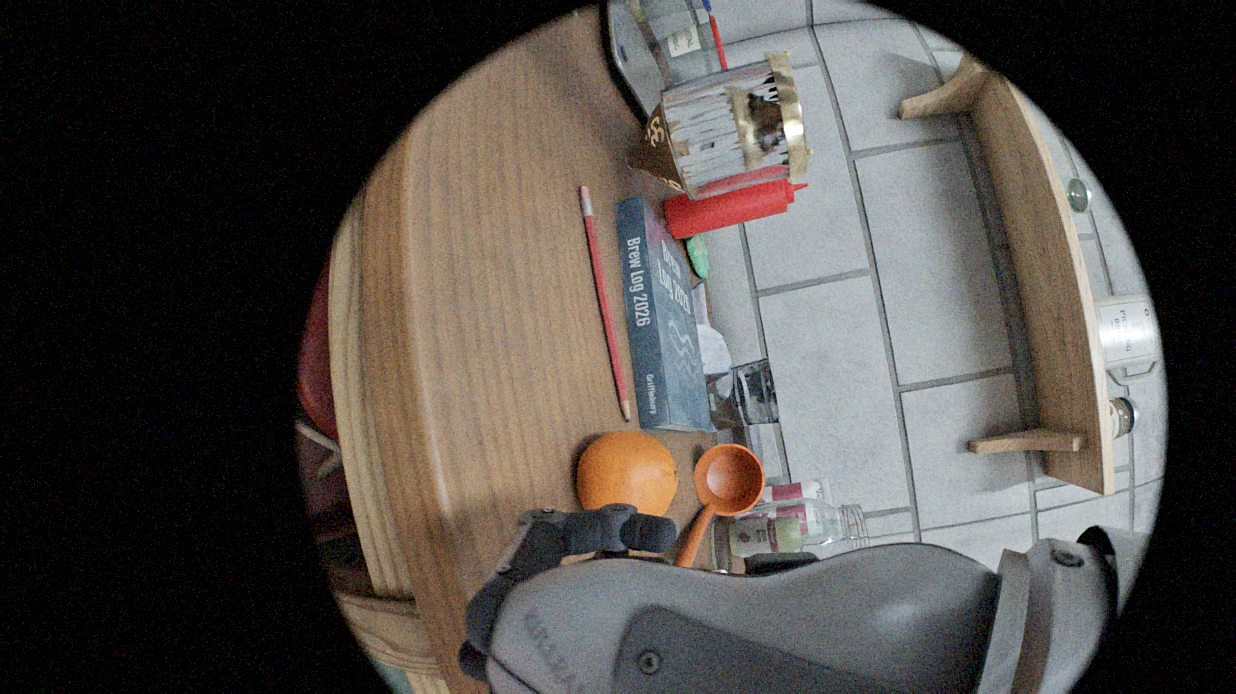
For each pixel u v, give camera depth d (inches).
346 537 25.07
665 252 14.29
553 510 4.41
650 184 17.42
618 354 10.60
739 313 28.41
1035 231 21.29
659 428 13.28
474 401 5.75
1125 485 24.09
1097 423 19.07
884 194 26.04
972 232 25.16
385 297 4.85
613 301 11.49
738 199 18.34
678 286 15.35
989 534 26.21
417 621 6.14
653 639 2.00
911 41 24.59
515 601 2.44
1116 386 23.90
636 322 12.15
